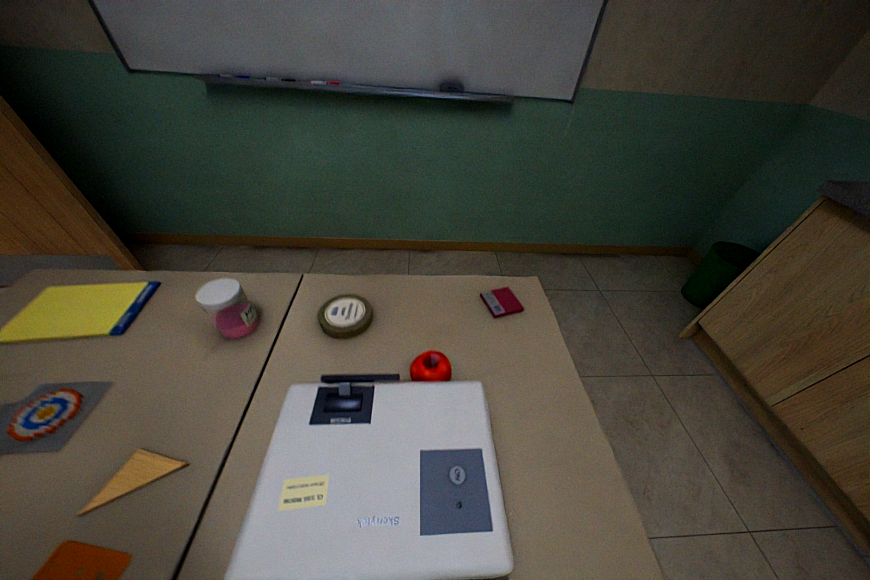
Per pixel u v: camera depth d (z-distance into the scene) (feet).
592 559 1.276
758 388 4.125
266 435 1.540
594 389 4.544
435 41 4.203
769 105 5.057
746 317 4.285
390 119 4.904
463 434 1.303
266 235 6.323
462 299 2.347
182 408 1.608
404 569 0.984
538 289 2.493
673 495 3.594
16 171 3.883
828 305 3.436
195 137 4.939
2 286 5.114
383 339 2.022
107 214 5.805
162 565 1.175
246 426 1.565
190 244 6.366
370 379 1.459
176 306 2.104
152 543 1.218
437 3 3.932
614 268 6.780
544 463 1.535
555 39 4.257
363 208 6.002
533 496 1.427
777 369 3.911
